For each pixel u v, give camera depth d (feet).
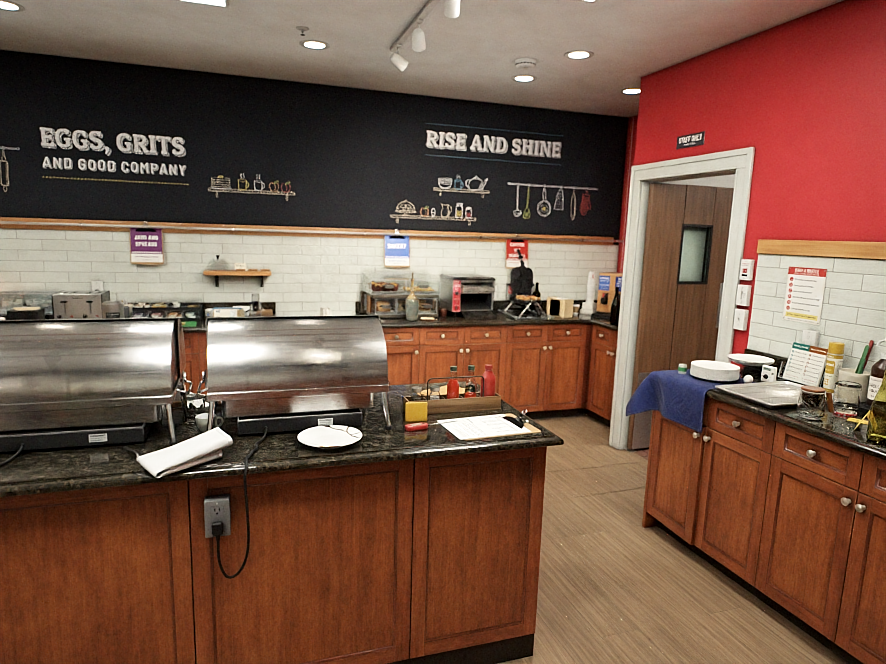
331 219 16.169
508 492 7.010
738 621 8.359
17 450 5.843
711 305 14.973
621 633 8.027
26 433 5.855
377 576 6.653
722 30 10.678
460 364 15.995
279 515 6.176
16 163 13.716
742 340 11.257
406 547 6.679
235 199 15.321
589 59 12.642
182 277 15.214
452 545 6.891
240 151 15.167
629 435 14.921
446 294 16.853
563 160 18.044
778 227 10.440
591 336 17.106
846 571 7.266
